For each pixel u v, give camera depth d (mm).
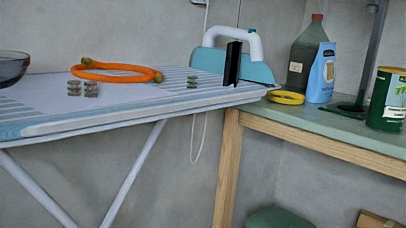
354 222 1661
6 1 784
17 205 922
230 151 1393
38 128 526
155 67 1056
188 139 1323
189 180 1389
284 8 1543
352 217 1664
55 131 547
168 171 1292
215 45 1295
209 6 1223
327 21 1605
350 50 1558
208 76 997
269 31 1509
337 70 1608
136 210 1229
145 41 1073
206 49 1117
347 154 1110
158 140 1216
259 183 1785
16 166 653
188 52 1209
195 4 1176
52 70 896
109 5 960
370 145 1004
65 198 1017
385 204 1557
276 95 1376
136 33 1043
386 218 1443
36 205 960
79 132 587
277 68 1627
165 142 1243
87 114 582
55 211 735
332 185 1706
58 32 882
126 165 1145
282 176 1884
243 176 1661
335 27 1586
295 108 1253
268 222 1419
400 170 1016
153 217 1299
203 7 1205
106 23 967
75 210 1052
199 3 1146
